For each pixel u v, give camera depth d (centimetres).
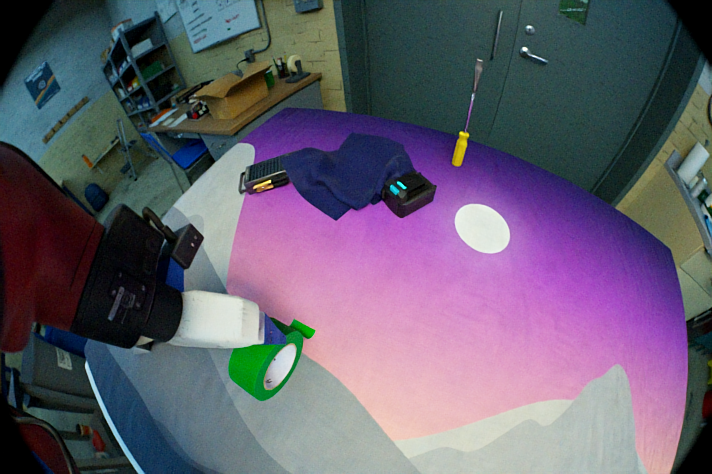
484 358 32.1
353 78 118.2
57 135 96.2
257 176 55.3
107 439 43.2
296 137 72.1
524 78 84.8
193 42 113.7
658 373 16.9
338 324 37.8
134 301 9.6
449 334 35.2
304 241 47.8
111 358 31.5
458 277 40.8
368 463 24.3
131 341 9.4
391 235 47.1
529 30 60.7
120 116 188.5
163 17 89.3
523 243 43.5
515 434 23.3
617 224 43.5
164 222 56.1
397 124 72.3
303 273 43.7
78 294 5.8
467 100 115.8
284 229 50.0
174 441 23.5
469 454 23.1
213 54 124.3
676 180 33.0
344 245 46.6
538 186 53.1
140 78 113.8
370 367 33.4
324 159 56.9
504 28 68.0
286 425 28.2
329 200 53.5
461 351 33.3
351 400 30.6
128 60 96.6
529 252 42.1
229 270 45.1
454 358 32.9
